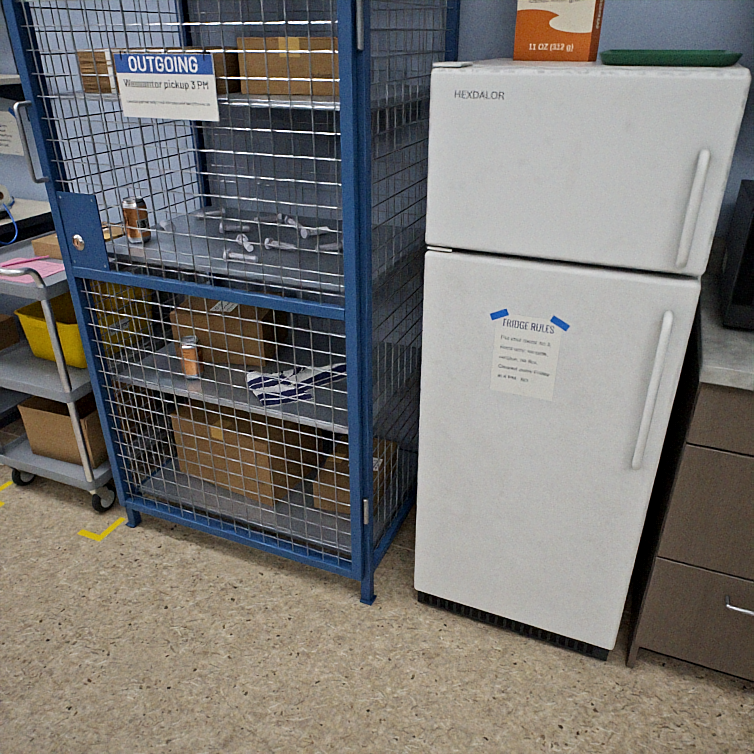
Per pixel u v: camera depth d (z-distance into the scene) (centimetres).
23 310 222.5
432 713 160.3
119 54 142.7
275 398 185.4
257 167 217.4
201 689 166.4
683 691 165.4
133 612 188.7
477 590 176.9
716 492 139.1
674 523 146.2
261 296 155.8
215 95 137.8
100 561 207.1
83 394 205.4
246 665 172.7
